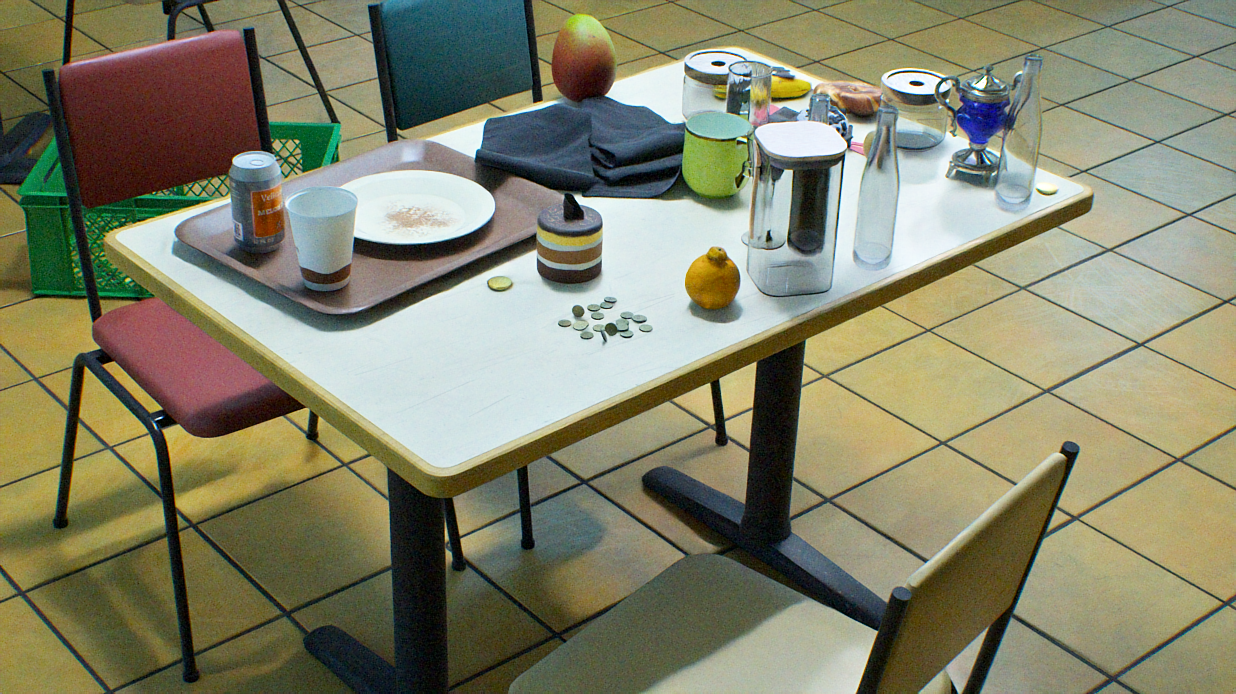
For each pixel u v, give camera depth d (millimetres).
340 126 4051
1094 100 4955
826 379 3628
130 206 3728
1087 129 4777
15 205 4207
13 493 3209
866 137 2689
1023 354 3737
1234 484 3341
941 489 3301
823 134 2284
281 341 2194
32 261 3792
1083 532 3197
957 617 1861
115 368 3588
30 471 3269
